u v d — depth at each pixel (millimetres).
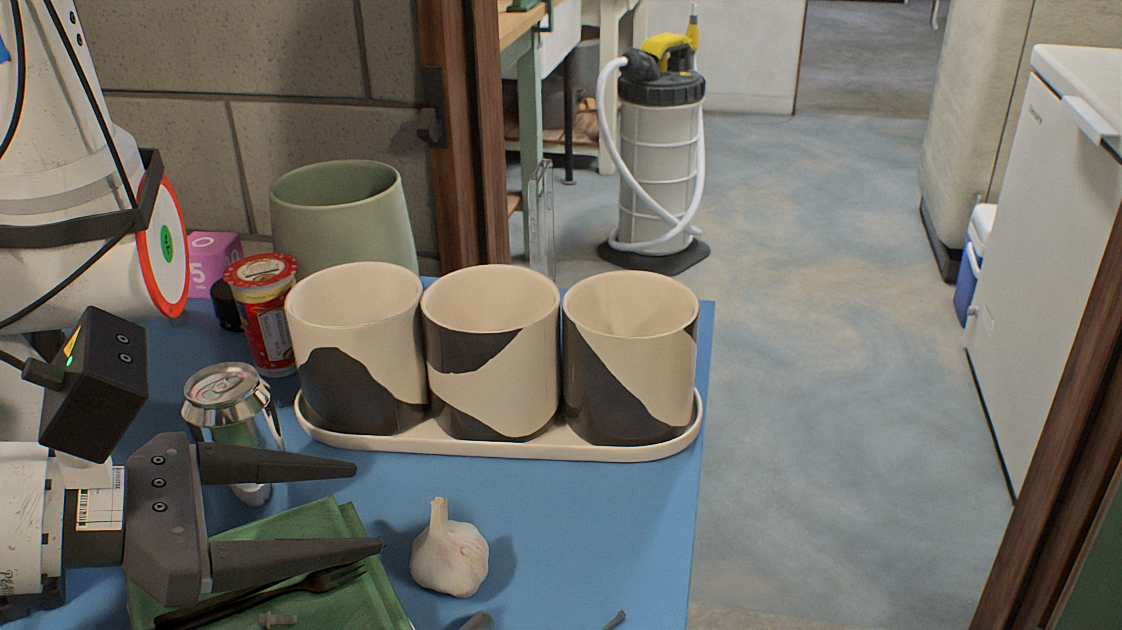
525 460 725
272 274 793
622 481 700
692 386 725
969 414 2123
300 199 901
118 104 1120
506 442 725
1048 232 1767
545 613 584
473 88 1054
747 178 3525
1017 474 1802
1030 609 1235
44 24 510
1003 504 1841
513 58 2337
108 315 427
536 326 682
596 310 766
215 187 1153
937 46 5547
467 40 1024
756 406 2171
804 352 2383
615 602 592
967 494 1872
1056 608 1152
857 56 5309
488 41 1115
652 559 626
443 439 720
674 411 710
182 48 1053
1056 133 1771
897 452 2003
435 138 993
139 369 405
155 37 1054
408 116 1032
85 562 429
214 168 1137
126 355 406
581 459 716
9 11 491
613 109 3426
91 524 422
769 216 3190
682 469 712
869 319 2532
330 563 473
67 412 379
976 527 1783
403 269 764
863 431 2074
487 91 1134
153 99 1105
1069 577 1121
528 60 2536
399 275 769
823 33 5883
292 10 995
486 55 1113
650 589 601
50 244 567
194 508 454
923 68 5053
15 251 574
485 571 586
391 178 884
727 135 4001
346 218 804
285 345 822
